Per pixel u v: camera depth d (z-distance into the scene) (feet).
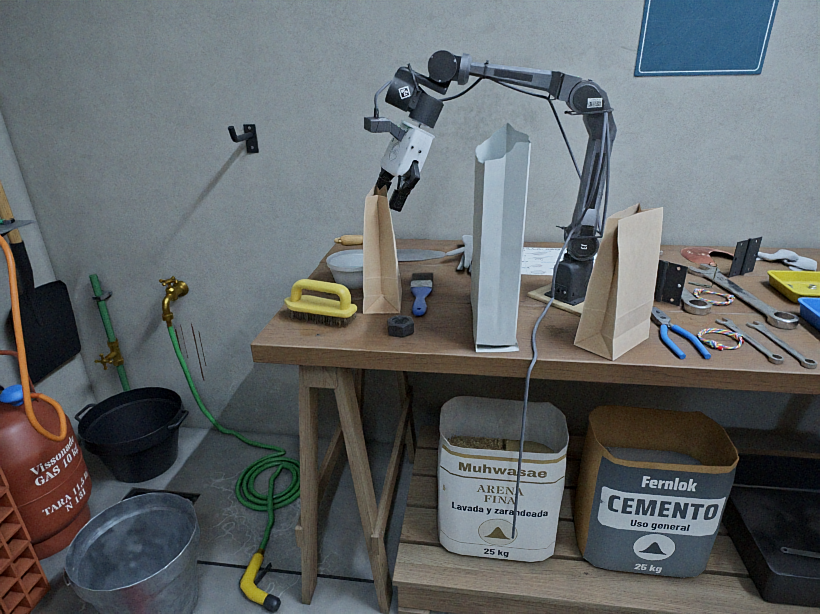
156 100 4.997
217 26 4.643
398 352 3.143
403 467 5.987
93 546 4.273
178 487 5.769
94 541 4.284
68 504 4.905
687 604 3.932
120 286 5.955
